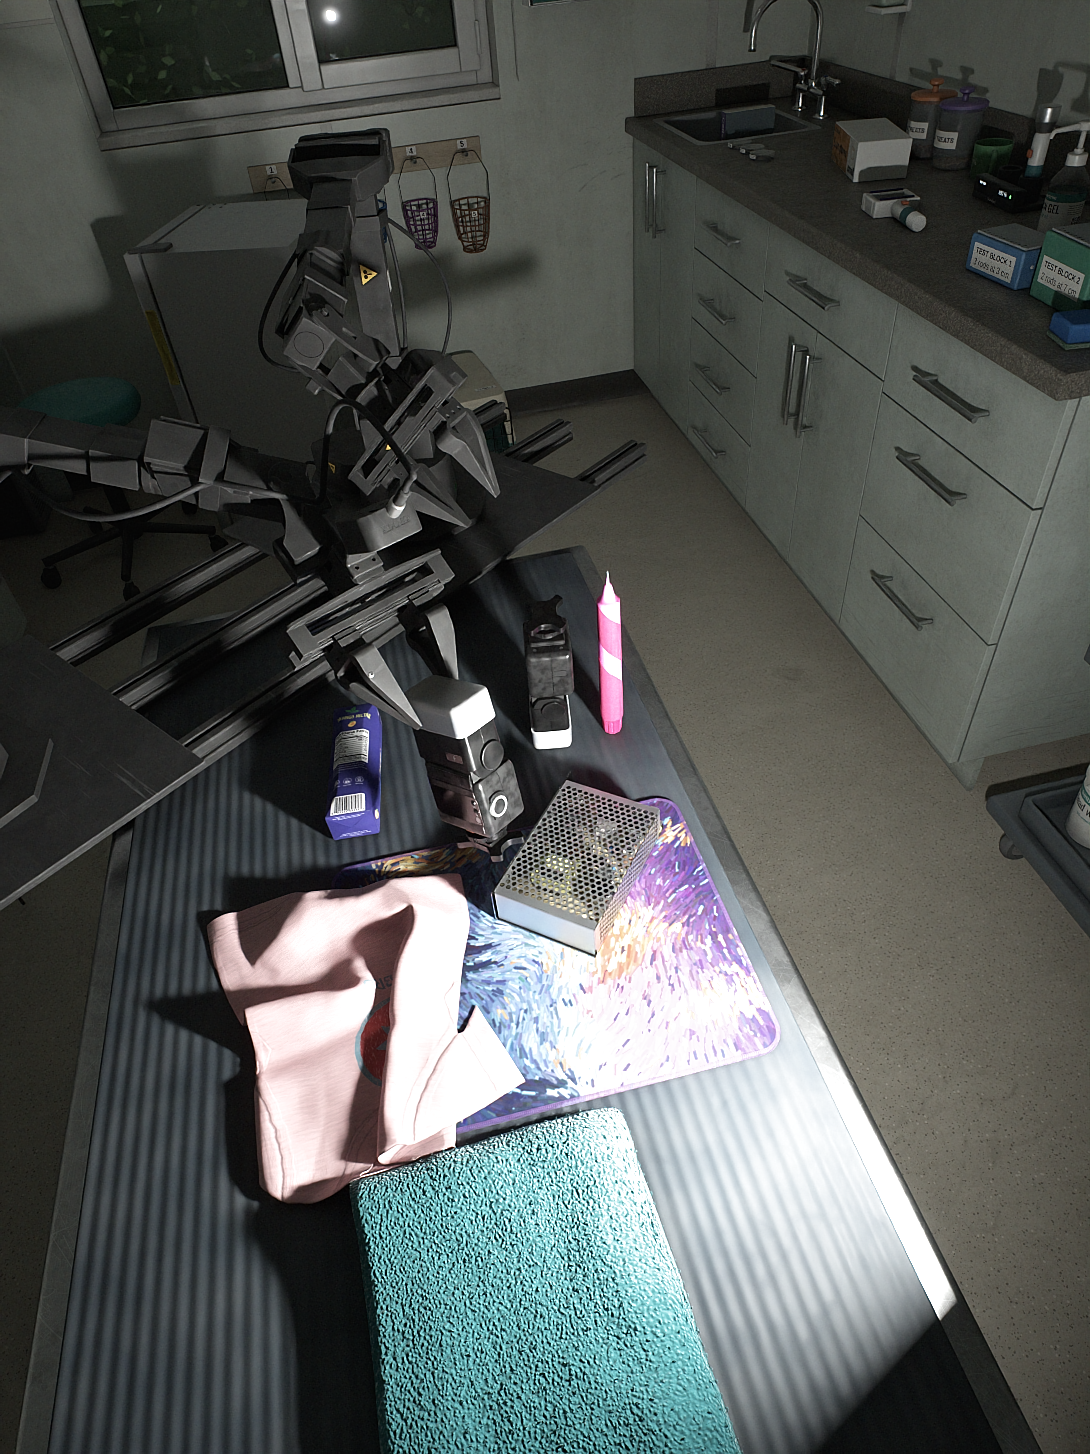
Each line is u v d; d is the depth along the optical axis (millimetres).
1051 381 1343
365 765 913
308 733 1011
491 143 2878
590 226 3102
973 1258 1311
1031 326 1453
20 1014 1726
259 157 2768
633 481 3039
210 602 2703
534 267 3149
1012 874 1786
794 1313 576
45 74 2533
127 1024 762
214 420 2669
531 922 785
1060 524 1506
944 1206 1363
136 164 2712
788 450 2303
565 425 1455
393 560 1190
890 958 1672
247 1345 586
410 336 3208
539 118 2862
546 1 2597
